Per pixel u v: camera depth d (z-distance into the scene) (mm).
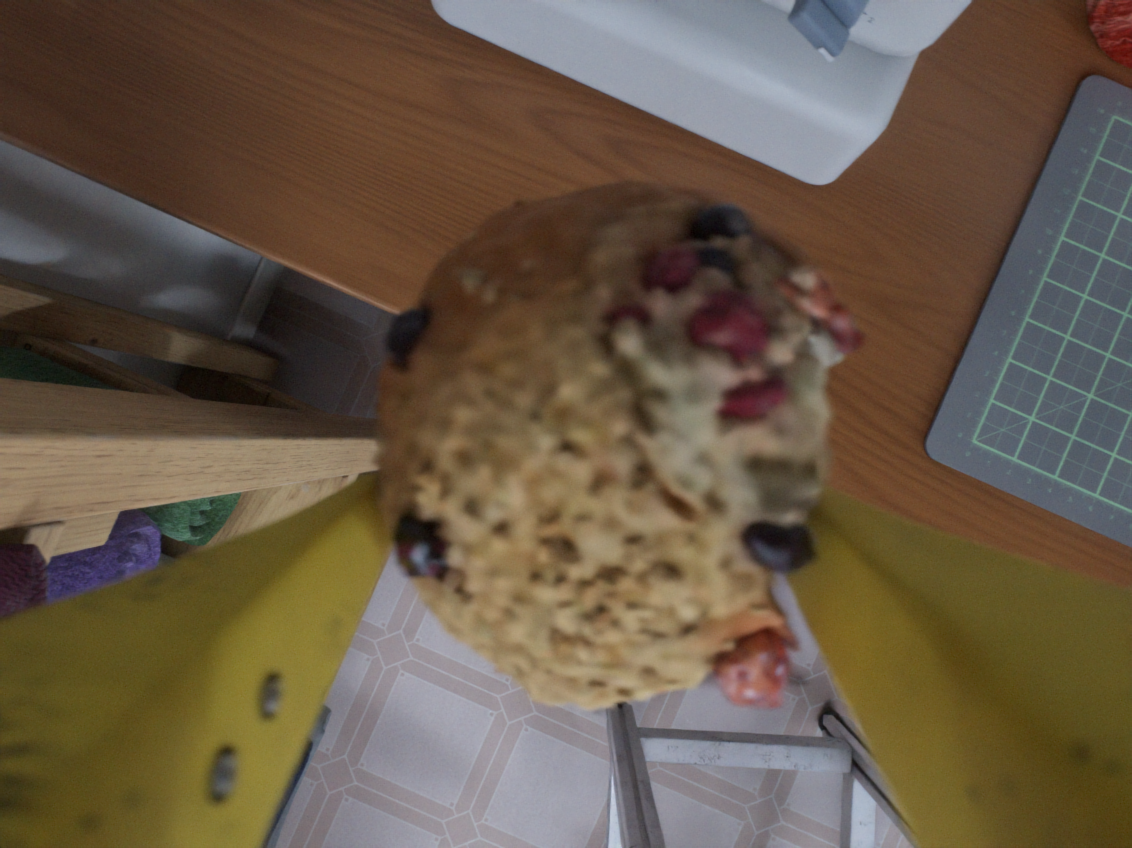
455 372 89
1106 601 61
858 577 77
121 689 51
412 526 91
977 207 399
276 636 70
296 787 952
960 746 57
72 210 701
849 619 79
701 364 81
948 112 399
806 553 85
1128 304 395
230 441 384
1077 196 395
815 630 91
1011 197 399
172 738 52
